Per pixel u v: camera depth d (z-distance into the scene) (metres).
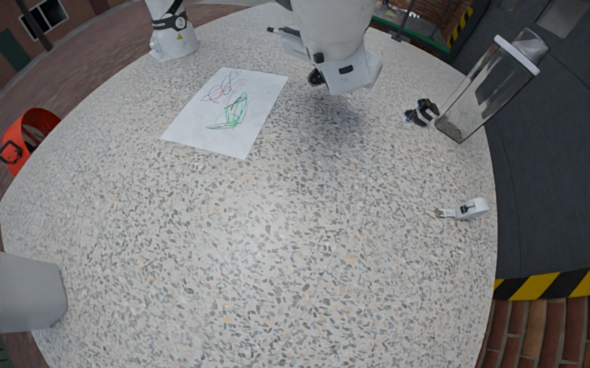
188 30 0.452
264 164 0.319
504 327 0.289
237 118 0.365
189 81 0.424
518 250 0.481
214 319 0.206
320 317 0.218
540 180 0.465
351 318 0.219
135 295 0.203
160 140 0.329
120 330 0.174
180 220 0.263
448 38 1.748
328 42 0.163
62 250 0.205
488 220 0.302
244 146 0.333
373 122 0.393
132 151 0.313
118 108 0.372
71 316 0.160
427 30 1.274
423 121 0.393
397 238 0.275
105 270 0.210
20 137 0.454
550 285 0.210
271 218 0.277
